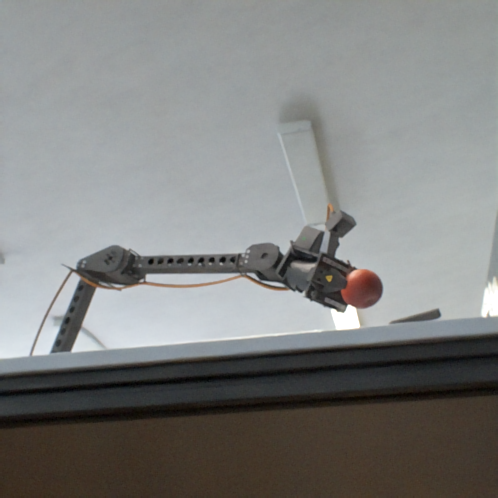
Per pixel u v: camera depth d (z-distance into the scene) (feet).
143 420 2.846
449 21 12.671
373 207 18.100
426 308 23.651
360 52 13.321
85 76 13.824
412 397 2.148
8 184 17.056
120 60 13.452
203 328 25.003
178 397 2.199
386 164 16.467
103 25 12.686
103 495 4.291
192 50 13.240
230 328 25.024
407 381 2.075
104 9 12.365
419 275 21.503
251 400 2.161
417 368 2.121
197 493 4.258
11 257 20.285
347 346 2.147
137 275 4.957
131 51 13.250
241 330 25.193
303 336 2.180
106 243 19.618
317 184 16.752
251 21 12.632
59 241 19.499
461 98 14.478
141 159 16.217
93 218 18.456
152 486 4.055
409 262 20.756
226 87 14.132
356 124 15.180
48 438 3.084
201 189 17.314
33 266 20.781
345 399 2.177
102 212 18.202
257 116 14.922
